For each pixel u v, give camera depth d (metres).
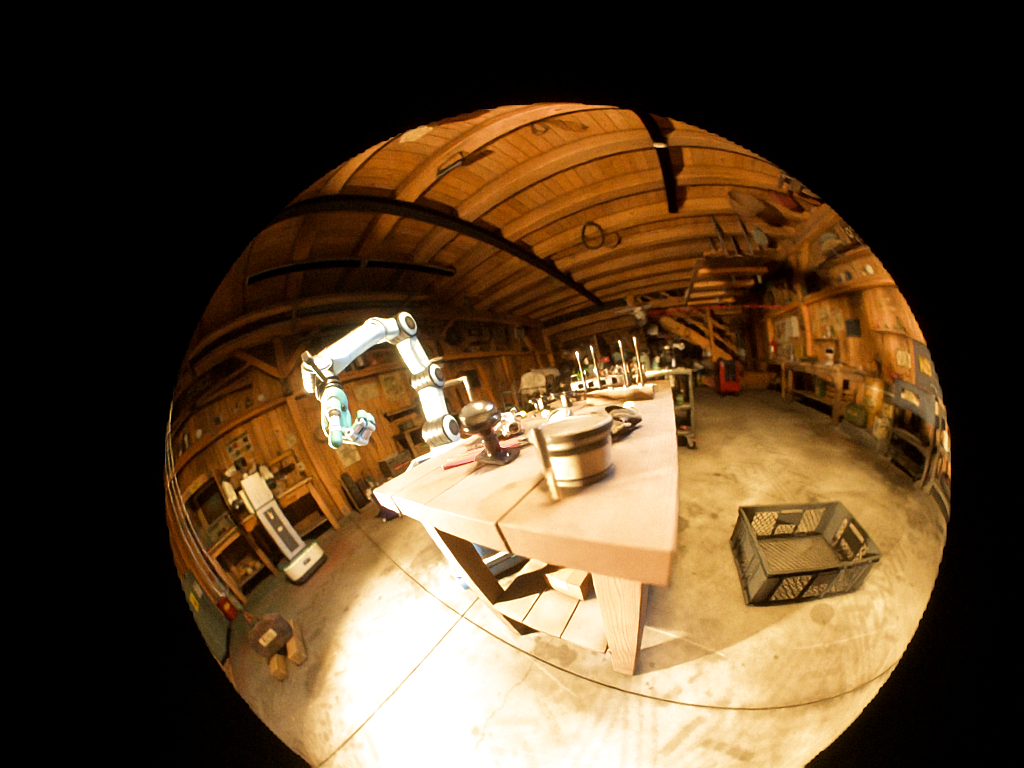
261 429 1.377
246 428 1.155
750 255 1.324
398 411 3.192
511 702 0.492
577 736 0.360
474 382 4.892
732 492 1.233
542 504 0.206
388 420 3.219
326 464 2.330
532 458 0.338
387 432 3.224
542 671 0.597
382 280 2.048
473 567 0.574
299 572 1.121
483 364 5.084
